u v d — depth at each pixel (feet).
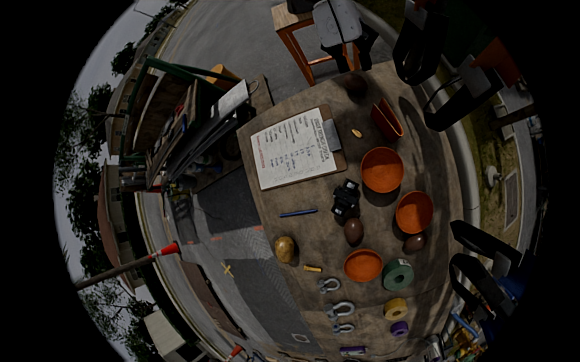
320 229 1.478
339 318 1.457
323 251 1.482
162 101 2.265
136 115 1.837
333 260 1.448
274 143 1.580
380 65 1.096
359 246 1.344
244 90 2.609
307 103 1.428
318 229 1.486
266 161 1.630
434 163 1.023
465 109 0.375
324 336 1.560
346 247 1.392
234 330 6.919
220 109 2.890
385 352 1.161
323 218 1.460
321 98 1.371
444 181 0.989
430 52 0.420
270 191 1.654
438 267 1.002
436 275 1.004
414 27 0.330
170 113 2.647
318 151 1.416
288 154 1.530
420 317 1.021
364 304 1.333
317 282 1.481
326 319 1.526
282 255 1.385
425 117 0.842
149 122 2.539
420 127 1.044
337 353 1.497
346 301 1.385
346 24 0.463
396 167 1.105
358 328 1.360
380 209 1.256
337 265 1.435
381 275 1.263
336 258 1.435
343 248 1.404
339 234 1.411
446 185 0.981
